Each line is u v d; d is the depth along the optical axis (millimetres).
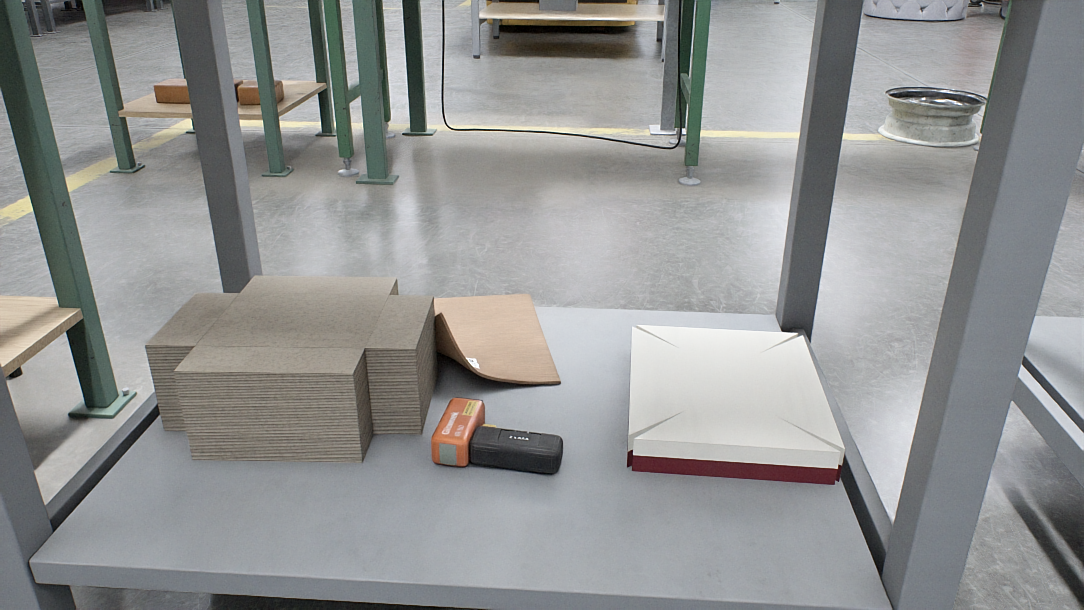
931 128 3108
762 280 1973
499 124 3399
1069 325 1316
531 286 1934
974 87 4177
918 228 2304
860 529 878
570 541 859
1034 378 1196
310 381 933
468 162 2883
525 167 2831
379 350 983
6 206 2432
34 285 1924
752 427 970
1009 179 597
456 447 955
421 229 2276
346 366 943
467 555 839
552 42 5529
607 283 1952
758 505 913
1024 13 573
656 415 992
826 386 1143
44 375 1554
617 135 3242
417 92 3165
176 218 2346
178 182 2655
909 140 3147
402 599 815
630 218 2366
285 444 970
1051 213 605
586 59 4902
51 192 1275
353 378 931
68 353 1631
